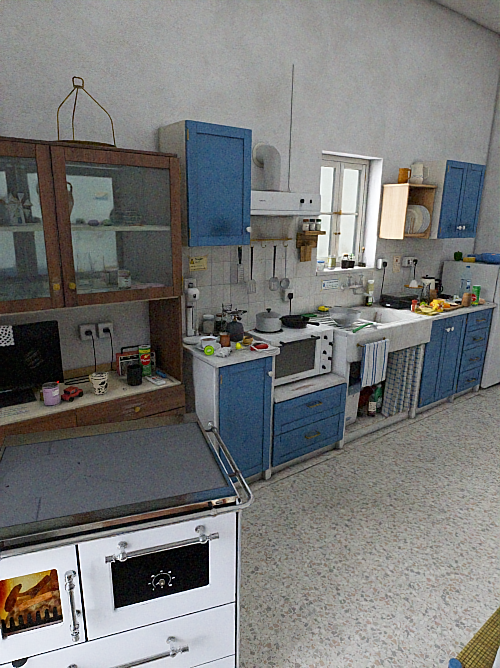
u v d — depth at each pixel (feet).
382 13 10.722
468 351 13.041
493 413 12.591
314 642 5.751
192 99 8.416
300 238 10.705
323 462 9.952
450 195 12.300
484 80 13.803
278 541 7.521
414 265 13.563
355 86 10.743
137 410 7.557
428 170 12.061
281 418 9.013
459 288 14.264
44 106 7.018
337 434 10.238
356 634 5.870
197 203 7.809
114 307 8.440
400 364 11.078
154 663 4.349
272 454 9.113
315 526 7.898
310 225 10.642
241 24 8.655
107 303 6.992
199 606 4.343
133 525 3.777
